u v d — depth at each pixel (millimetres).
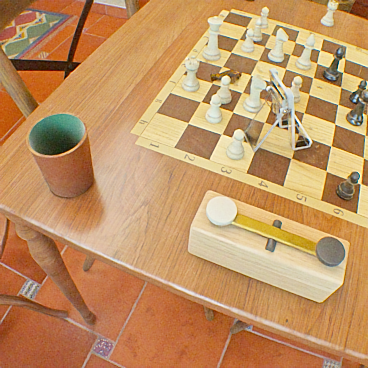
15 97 578
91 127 534
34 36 1991
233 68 637
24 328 1042
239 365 1015
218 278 404
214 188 478
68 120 433
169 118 551
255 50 678
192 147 518
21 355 992
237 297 392
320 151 527
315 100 598
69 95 576
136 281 1161
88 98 573
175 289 400
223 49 673
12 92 568
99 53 650
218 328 1080
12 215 449
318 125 560
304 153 523
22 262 1173
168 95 584
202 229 370
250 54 668
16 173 478
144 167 493
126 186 473
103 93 581
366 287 402
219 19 596
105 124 539
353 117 559
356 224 454
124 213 449
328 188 486
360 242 438
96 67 623
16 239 1223
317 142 538
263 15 710
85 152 416
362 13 2057
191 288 396
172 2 785
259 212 385
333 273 346
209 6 781
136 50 659
